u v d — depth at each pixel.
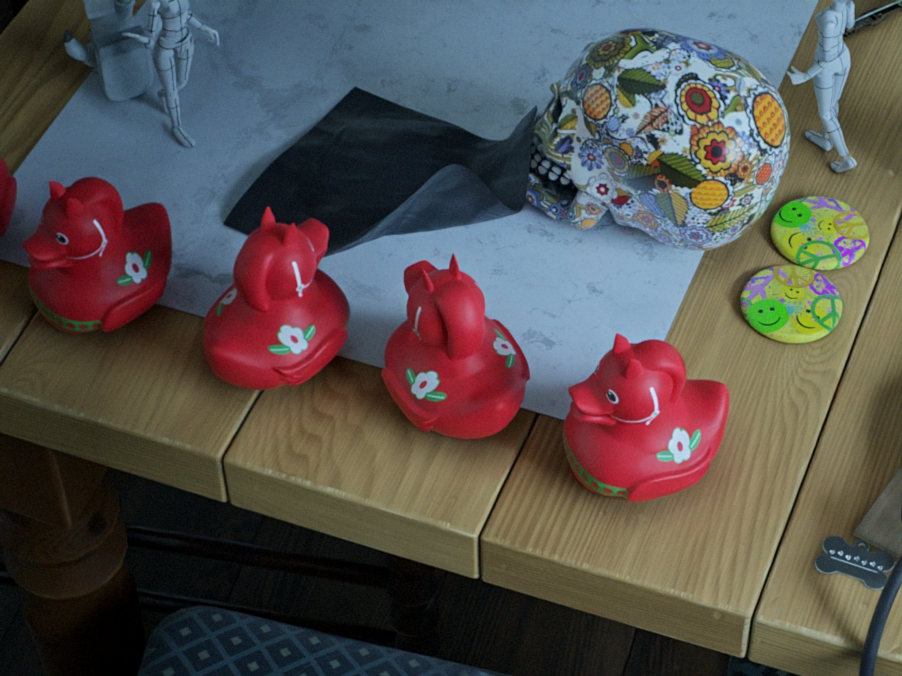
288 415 1.150
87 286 1.143
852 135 1.324
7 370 1.152
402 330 1.142
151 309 1.189
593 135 1.183
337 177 1.261
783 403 1.185
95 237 1.123
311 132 1.282
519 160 1.227
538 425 1.161
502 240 1.243
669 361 1.084
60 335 1.171
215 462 1.132
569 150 1.203
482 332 1.107
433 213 1.218
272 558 1.714
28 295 1.187
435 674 1.379
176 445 1.132
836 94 1.280
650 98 1.161
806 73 1.246
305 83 1.313
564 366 1.187
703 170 1.167
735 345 1.209
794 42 1.374
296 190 1.246
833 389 1.196
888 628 1.099
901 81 1.360
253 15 1.349
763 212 1.221
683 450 1.114
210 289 1.201
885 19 1.391
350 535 1.146
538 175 1.244
